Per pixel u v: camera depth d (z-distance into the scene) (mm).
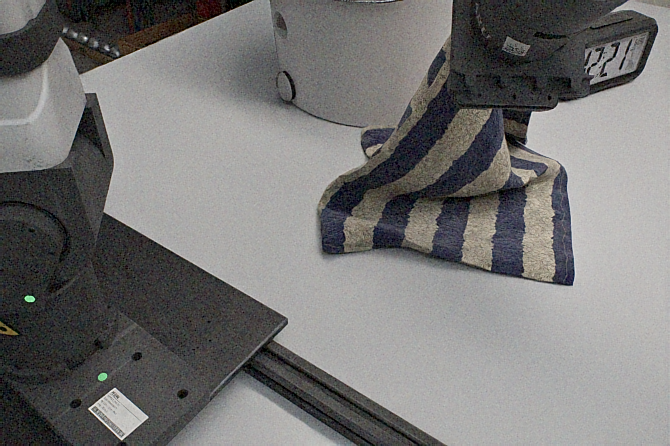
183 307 385
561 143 592
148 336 354
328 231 459
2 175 243
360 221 461
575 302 429
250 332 370
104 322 347
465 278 446
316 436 346
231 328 372
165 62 719
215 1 2476
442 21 538
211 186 529
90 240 271
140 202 510
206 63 718
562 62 333
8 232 252
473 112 437
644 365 387
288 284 438
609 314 420
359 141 589
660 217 505
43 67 235
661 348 398
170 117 620
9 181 245
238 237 478
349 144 585
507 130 526
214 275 444
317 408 350
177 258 420
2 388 337
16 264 264
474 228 483
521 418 356
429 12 526
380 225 460
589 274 451
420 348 395
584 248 473
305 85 605
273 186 530
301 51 581
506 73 334
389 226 469
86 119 287
